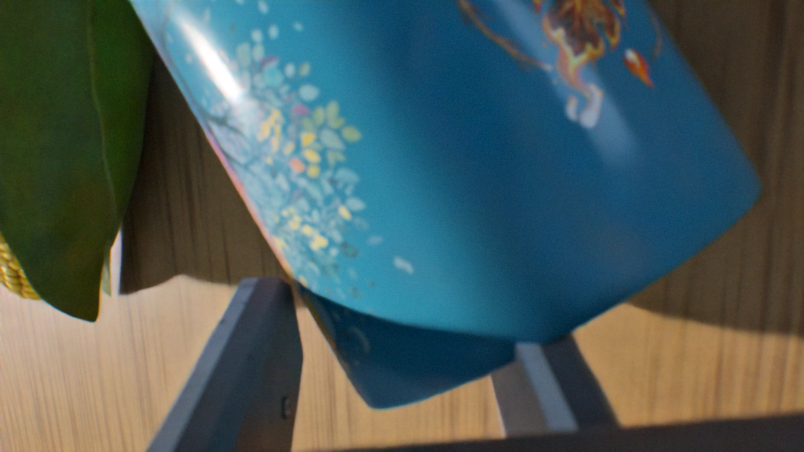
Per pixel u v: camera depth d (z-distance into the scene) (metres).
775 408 0.148
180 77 0.111
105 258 0.235
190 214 0.229
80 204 0.202
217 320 0.234
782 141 0.137
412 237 0.086
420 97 0.083
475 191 0.082
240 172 0.107
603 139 0.083
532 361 0.078
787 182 0.138
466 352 0.085
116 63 0.187
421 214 0.085
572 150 0.082
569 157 0.082
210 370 0.083
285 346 0.103
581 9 0.087
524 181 0.081
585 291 0.080
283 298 0.106
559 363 0.077
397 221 0.086
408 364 0.091
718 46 0.139
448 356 0.087
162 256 0.242
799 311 0.142
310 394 0.220
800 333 0.143
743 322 0.148
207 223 0.226
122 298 0.259
